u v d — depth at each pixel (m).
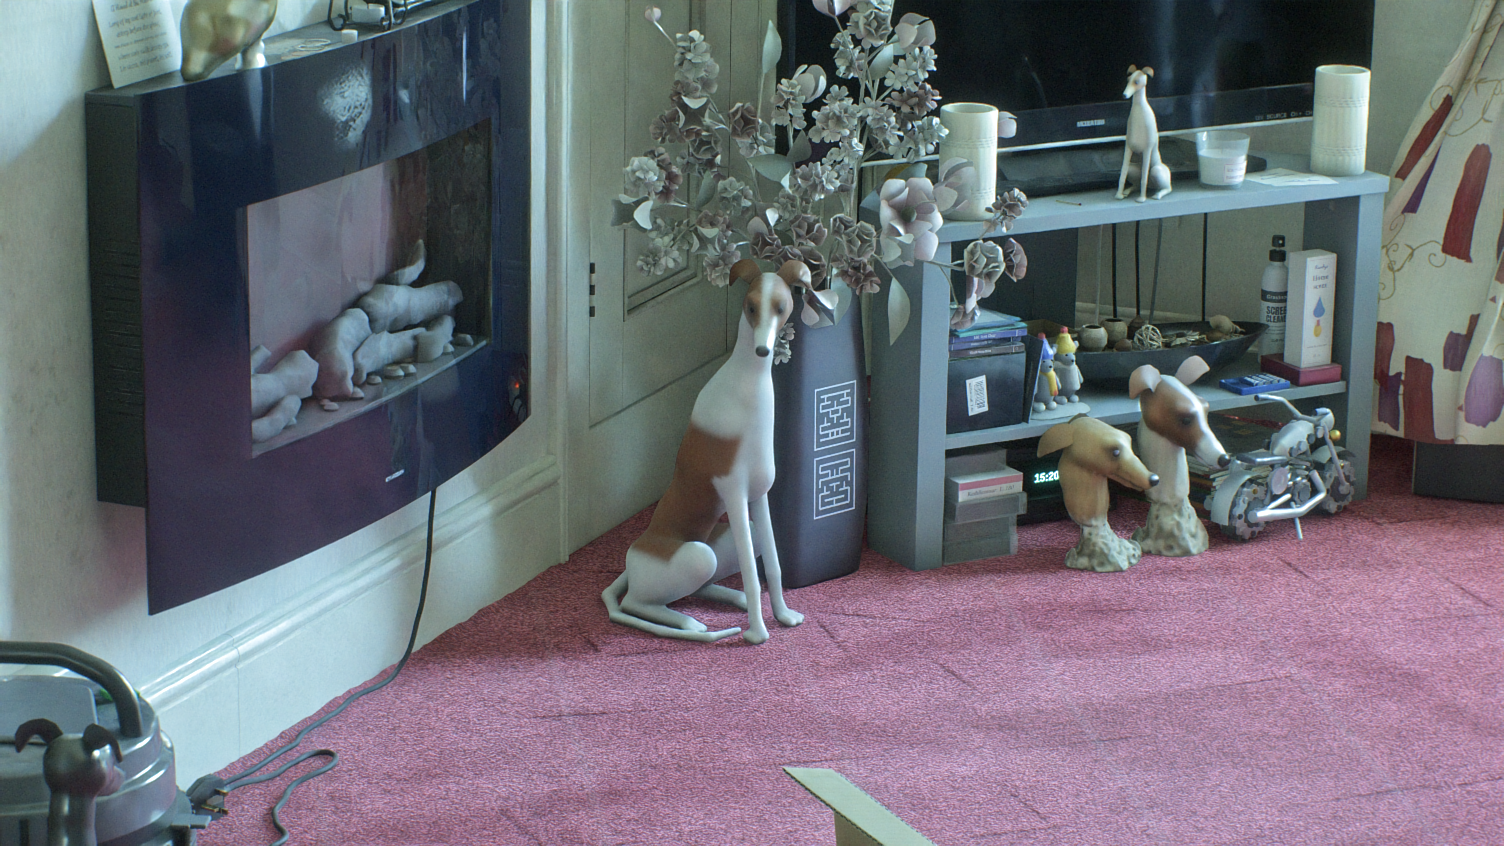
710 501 5.121
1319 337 5.711
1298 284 5.687
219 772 4.604
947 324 5.348
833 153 5.161
